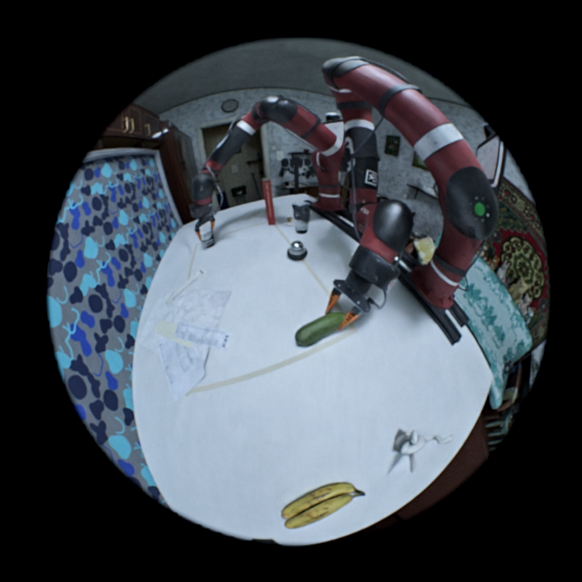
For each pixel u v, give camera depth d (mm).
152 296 444
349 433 200
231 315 395
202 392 250
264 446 185
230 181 2924
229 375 287
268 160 1788
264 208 973
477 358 224
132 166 220
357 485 102
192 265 560
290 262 540
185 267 554
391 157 1364
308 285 464
